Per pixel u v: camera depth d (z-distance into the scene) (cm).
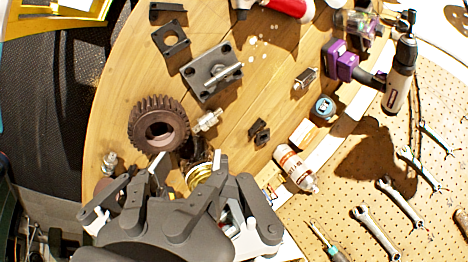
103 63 75.6
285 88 34.8
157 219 7.6
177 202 9.0
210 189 9.2
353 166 36.0
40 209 93.6
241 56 25.4
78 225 141.2
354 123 40.7
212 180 10.8
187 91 25.4
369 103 37.9
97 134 21.3
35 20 10.3
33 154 69.6
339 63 30.4
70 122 81.7
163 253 5.6
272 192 53.5
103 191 9.2
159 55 19.6
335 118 43.6
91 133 20.5
